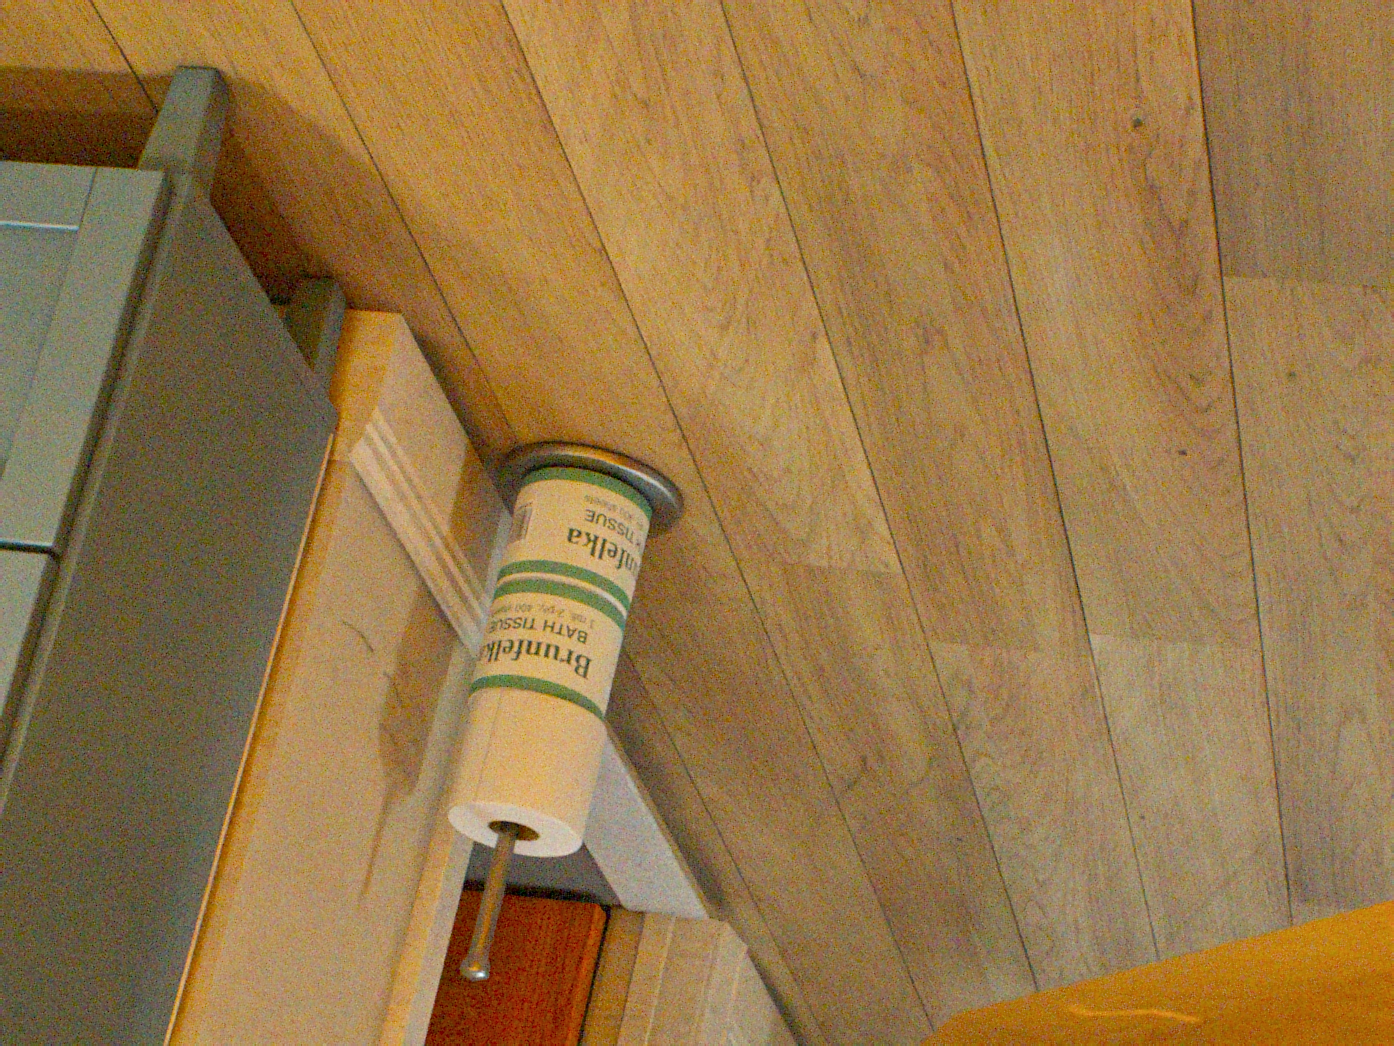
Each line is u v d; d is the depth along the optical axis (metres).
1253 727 2.995
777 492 2.745
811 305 2.445
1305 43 2.025
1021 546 2.747
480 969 2.649
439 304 2.559
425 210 2.429
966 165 2.228
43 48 2.326
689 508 2.807
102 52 2.315
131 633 2.246
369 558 2.620
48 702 2.140
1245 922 3.464
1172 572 2.736
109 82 2.351
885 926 3.705
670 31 2.151
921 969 3.819
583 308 2.519
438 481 2.710
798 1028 4.131
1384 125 2.089
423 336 2.613
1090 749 3.119
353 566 2.589
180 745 2.345
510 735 2.668
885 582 2.867
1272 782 3.104
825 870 3.574
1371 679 2.851
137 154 2.437
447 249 2.476
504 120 2.292
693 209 2.352
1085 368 2.451
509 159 2.339
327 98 2.312
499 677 2.698
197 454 2.315
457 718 2.863
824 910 3.696
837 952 3.823
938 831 3.398
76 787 2.193
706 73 2.188
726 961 3.810
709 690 3.170
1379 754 2.994
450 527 2.750
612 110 2.253
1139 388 2.462
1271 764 3.065
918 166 2.241
